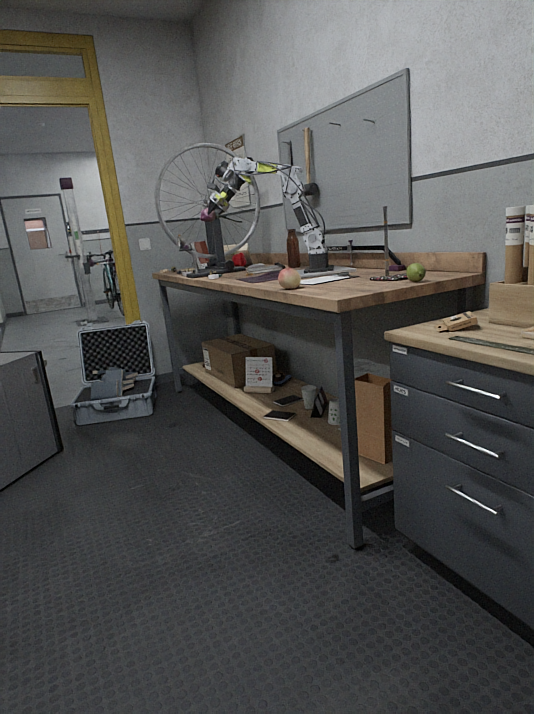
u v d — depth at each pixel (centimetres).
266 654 132.3
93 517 208.0
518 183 150.0
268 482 221.8
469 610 139.8
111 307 840.5
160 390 373.6
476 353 118.6
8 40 303.6
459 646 128.6
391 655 128.1
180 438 280.5
